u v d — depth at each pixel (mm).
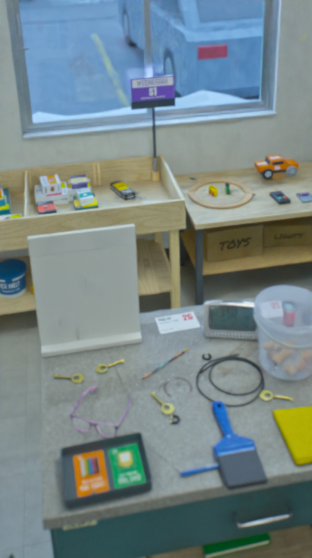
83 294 1774
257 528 1511
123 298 1805
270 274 3762
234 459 1435
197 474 1429
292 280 3699
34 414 2818
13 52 3277
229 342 1832
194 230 3618
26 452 2632
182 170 3699
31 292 3318
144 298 3580
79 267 1738
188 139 3627
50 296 1757
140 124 3530
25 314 3484
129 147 3579
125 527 1428
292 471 1430
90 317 1809
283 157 3788
